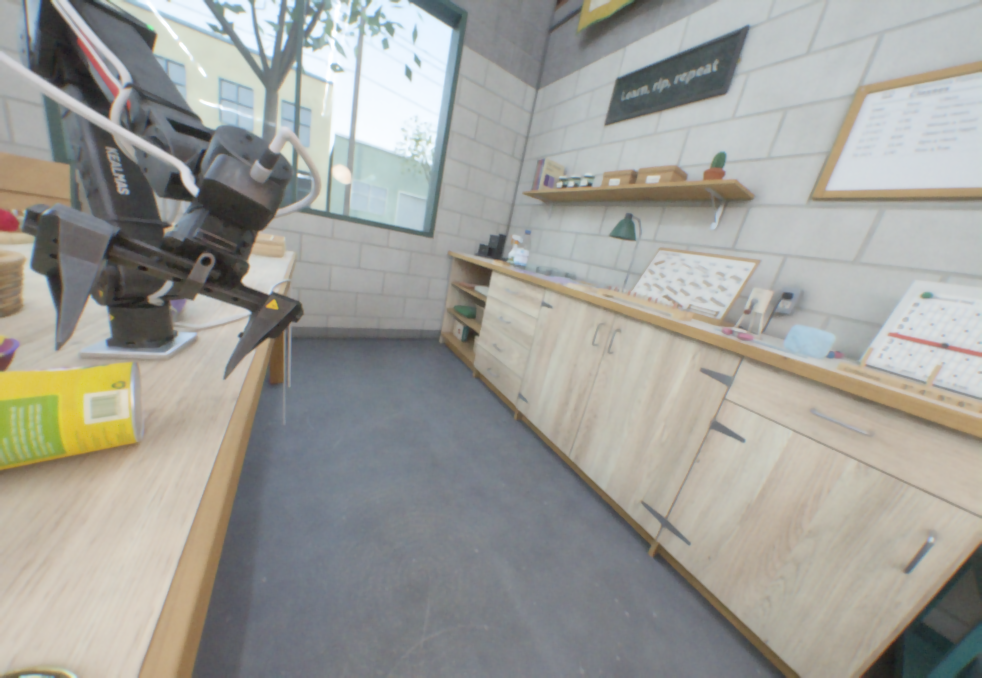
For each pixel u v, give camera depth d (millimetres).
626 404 1168
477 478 1288
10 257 404
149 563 182
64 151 1411
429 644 717
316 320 2289
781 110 1216
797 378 754
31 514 192
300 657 646
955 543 550
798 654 726
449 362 2438
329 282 2251
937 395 591
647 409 1095
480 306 2466
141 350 388
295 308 275
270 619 697
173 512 215
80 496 210
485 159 2557
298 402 1526
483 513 1122
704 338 917
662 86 1636
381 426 1488
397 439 1421
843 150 1055
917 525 588
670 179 1425
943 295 816
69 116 331
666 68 1617
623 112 1844
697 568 931
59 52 311
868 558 640
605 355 1258
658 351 1068
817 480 715
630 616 869
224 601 709
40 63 307
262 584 760
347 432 1392
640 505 1102
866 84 1003
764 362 790
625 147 1842
